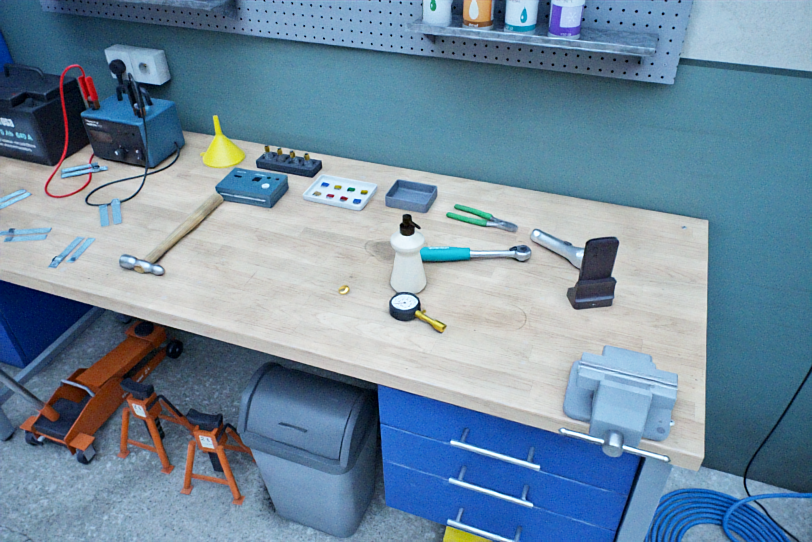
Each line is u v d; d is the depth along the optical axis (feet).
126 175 5.705
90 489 6.523
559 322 4.133
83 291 4.473
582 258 4.058
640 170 4.987
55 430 6.641
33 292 7.481
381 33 4.994
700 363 3.836
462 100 5.168
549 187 5.351
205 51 5.764
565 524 4.317
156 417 6.690
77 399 7.241
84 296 4.507
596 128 4.915
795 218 4.783
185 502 6.390
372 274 4.550
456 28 4.327
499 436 4.019
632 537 4.088
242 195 5.240
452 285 4.441
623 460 3.751
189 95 6.124
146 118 5.553
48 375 7.753
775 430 6.009
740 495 6.349
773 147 4.544
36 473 6.681
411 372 3.818
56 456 6.841
